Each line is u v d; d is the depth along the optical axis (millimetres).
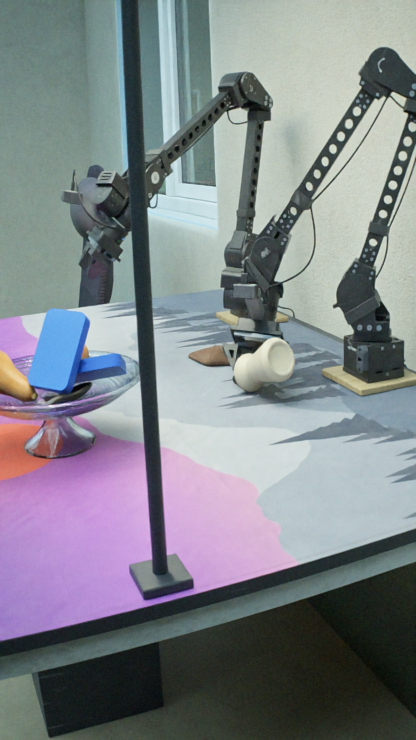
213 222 2614
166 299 2290
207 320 2002
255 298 1344
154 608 786
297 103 1885
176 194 3007
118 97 3495
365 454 1126
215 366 1600
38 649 756
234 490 1037
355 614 1931
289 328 1879
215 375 1541
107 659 1515
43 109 4006
